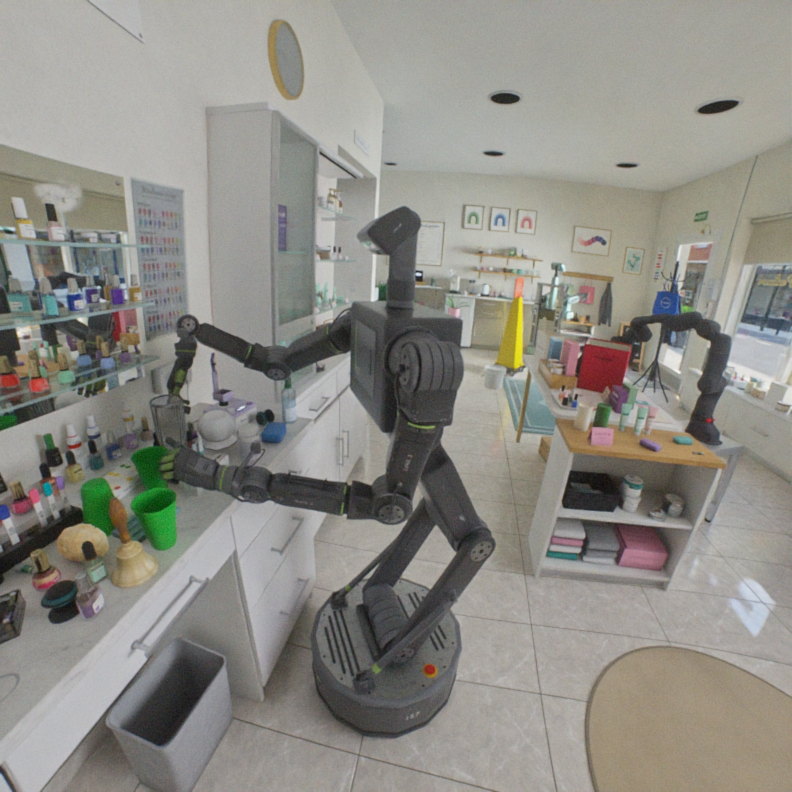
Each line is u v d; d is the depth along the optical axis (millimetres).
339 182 3532
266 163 1188
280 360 1131
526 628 1483
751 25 1923
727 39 2030
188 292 1250
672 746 1072
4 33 645
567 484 1823
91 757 978
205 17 1090
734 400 3309
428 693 1004
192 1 1035
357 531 2049
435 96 3125
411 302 831
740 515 2248
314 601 1576
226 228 1285
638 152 3954
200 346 1359
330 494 786
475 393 4338
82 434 895
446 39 2231
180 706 1077
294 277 1692
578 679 1266
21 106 677
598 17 1920
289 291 1718
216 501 837
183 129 1082
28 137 692
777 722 1154
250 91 1377
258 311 1363
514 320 4963
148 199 1000
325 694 1085
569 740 1080
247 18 1283
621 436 1636
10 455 728
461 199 6194
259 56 1391
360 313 870
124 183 916
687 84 2487
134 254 992
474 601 1623
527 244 6229
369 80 2812
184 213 1162
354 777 973
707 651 1371
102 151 841
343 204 3595
